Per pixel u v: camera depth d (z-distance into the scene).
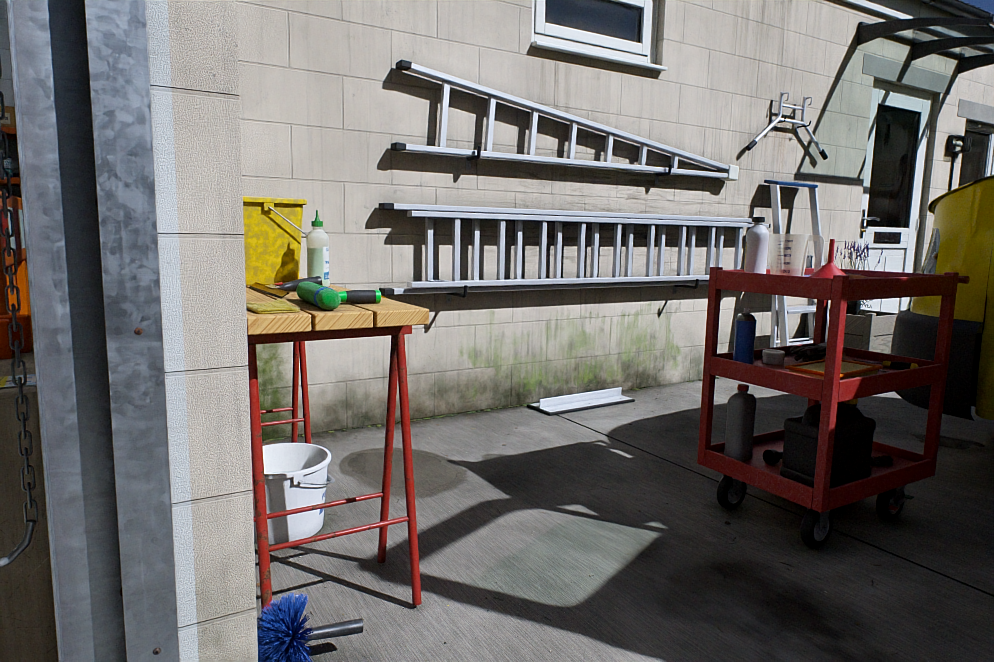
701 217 3.928
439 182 3.115
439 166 3.104
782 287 1.899
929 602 1.670
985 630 1.554
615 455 2.743
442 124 3.015
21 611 1.194
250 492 1.159
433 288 3.083
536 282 3.328
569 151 3.409
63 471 1.064
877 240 5.118
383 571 1.771
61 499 1.068
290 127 2.738
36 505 1.098
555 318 3.570
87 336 1.057
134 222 1.010
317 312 1.390
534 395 3.565
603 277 3.603
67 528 1.078
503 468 2.566
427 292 3.069
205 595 1.143
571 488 2.377
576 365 3.688
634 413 3.398
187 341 1.075
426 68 2.924
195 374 1.088
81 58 1.006
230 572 1.160
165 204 1.033
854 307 4.591
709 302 2.131
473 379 3.354
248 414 1.140
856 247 4.923
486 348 3.369
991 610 1.639
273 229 2.024
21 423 1.066
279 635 1.281
